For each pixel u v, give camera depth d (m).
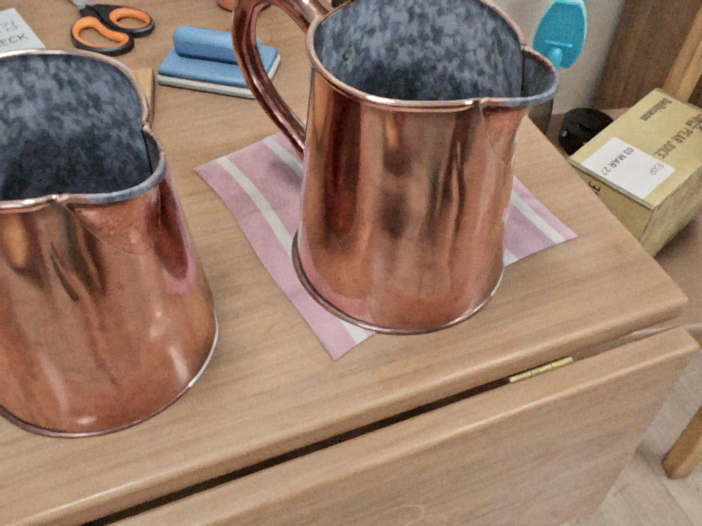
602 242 0.576
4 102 0.433
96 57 0.415
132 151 0.467
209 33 0.677
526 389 0.515
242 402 0.475
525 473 0.592
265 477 0.468
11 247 0.355
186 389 0.477
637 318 0.531
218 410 0.471
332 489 0.477
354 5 0.470
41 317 0.386
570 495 0.678
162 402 0.464
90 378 0.423
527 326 0.521
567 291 0.542
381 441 0.486
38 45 0.731
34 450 0.450
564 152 1.097
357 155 0.426
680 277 0.942
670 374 0.558
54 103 0.445
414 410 0.612
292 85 0.699
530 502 0.649
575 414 0.543
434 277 0.479
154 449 0.452
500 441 0.526
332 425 0.473
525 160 0.637
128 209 0.364
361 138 0.417
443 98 0.537
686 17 1.199
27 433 0.457
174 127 0.654
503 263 0.539
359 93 0.397
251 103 0.680
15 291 0.373
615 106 1.415
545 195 0.609
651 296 0.541
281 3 0.467
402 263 0.469
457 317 0.514
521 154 0.642
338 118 0.420
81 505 0.430
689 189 0.886
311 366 0.494
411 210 0.441
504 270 0.554
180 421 0.465
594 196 0.609
